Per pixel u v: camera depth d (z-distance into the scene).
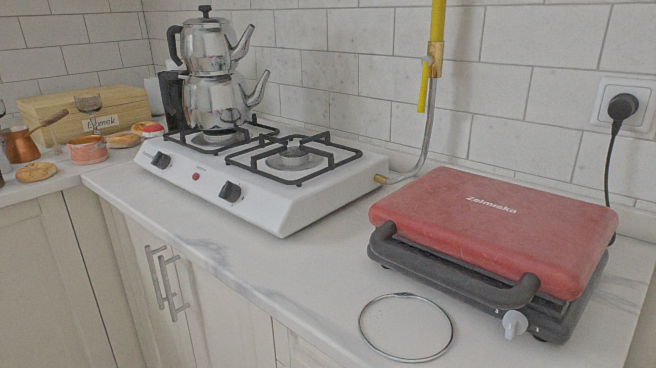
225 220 0.802
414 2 0.861
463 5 0.797
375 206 0.607
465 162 0.898
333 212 0.820
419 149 0.969
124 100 1.381
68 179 1.037
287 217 0.701
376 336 0.514
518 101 0.783
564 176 0.769
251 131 1.096
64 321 1.164
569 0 0.678
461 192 0.635
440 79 0.876
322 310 0.560
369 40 0.967
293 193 0.731
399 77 0.943
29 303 1.081
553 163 0.775
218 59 0.919
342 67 1.047
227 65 0.940
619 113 0.645
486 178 0.682
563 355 0.479
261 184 0.771
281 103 1.252
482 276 0.535
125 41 1.629
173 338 1.084
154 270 0.892
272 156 0.904
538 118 0.768
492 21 0.769
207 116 0.948
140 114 1.432
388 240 0.622
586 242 0.498
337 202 0.796
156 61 1.707
